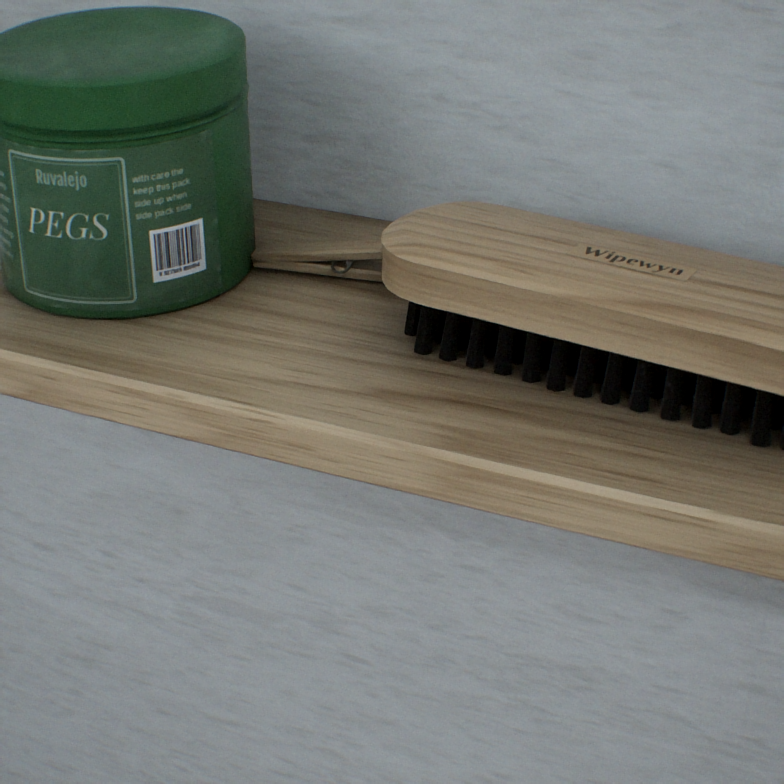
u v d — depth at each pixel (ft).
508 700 2.371
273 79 2.078
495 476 1.562
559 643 2.283
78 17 1.944
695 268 1.644
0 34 1.887
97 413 1.754
